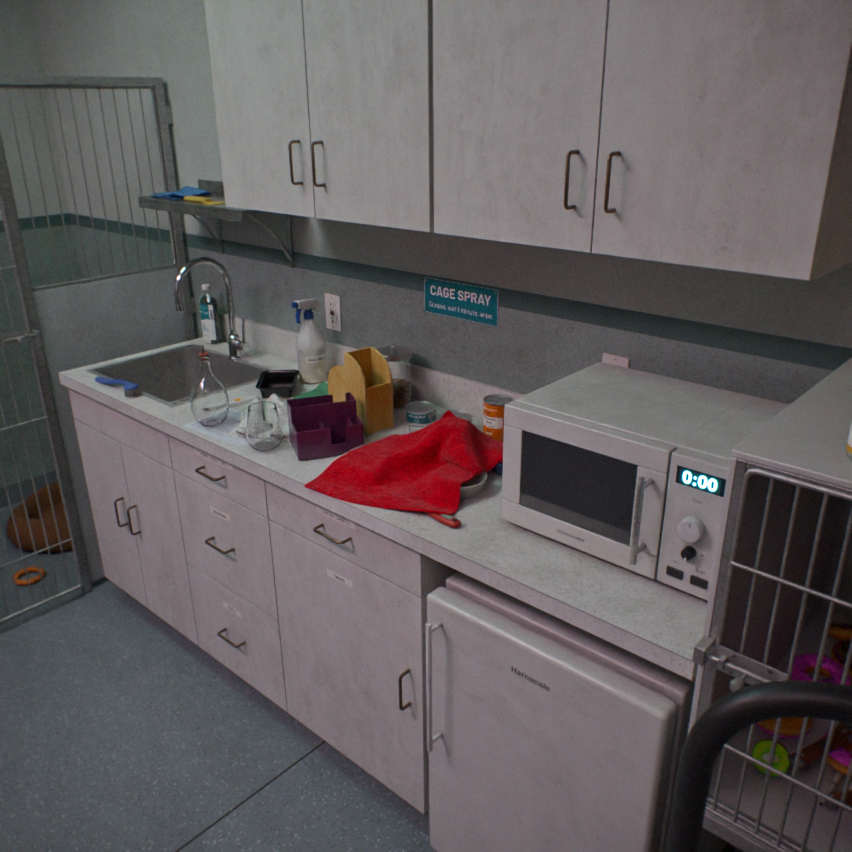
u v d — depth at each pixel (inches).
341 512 69.09
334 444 76.70
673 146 51.21
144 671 101.56
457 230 65.23
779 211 48.04
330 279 96.99
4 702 96.53
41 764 87.39
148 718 93.78
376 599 70.76
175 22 102.62
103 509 107.72
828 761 49.22
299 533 76.14
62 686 99.09
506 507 63.47
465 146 62.21
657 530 54.45
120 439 97.35
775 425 42.46
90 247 136.93
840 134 45.31
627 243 55.38
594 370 67.54
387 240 88.53
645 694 53.22
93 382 98.58
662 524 54.39
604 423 56.46
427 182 65.87
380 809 81.39
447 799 70.91
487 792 66.59
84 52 119.64
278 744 89.78
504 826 66.40
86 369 103.46
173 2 101.69
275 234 97.62
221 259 111.40
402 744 74.88
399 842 77.74
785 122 46.38
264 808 81.65
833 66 43.93
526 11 55.35
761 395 65.06
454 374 87.66
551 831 62.45
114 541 108.45
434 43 61.32
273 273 104.31
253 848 77.28
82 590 118.18
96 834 78.93
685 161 50.98
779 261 48.90
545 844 63.43
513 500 62.72
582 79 54.05
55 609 114.24
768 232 48.83
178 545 95.12
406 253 87.16
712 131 49.30
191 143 108.08
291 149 74.32
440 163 64.37
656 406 59.48
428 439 71.99
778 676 40.77
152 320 115.08
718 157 49.52
